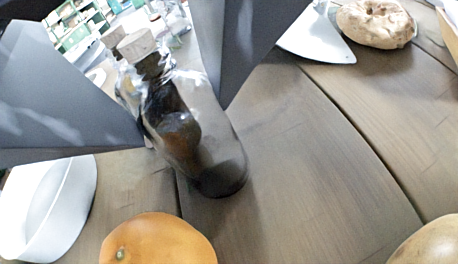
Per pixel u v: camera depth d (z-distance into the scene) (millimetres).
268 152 149
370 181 109
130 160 191
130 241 79
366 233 91
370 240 88
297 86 181
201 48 76
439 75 130
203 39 63
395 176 104
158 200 152
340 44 197
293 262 97
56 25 3239
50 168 231
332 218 105
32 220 177
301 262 95
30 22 51
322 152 134
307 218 110
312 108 160
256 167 144
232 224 123
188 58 284
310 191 120
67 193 139
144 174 173
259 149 153
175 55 306
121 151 204
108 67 400
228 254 111
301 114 160
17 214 174
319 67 188
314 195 118
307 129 150
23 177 203
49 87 54
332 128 142
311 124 151
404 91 137
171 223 91
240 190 137
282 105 173
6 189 176
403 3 222
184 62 280
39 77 51
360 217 98
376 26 157
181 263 74
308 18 217
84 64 941
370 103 143
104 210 161
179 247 80
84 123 64
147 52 79
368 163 116
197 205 139
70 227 139
